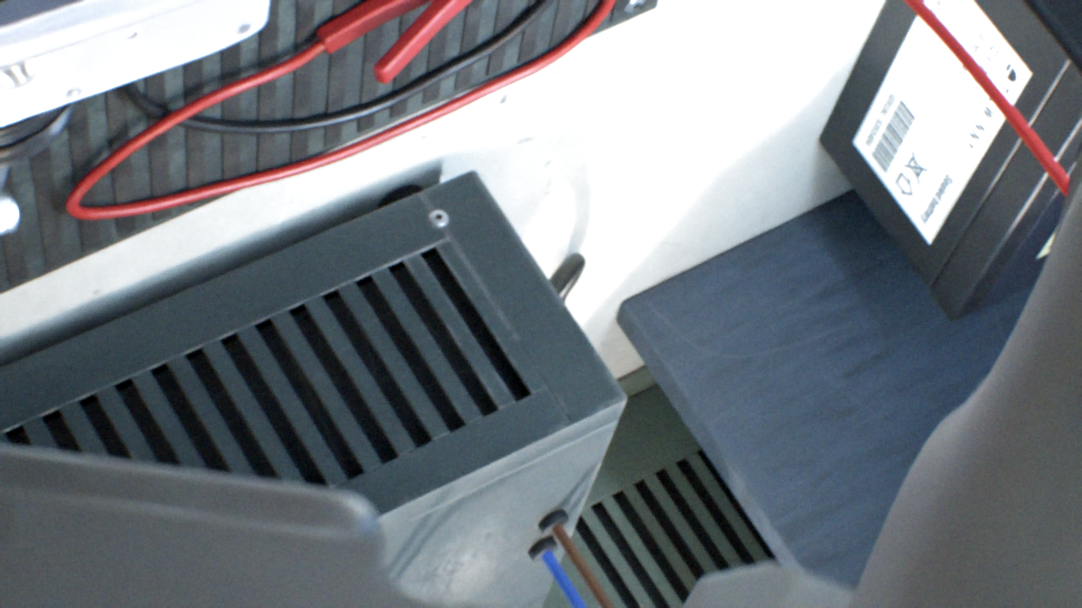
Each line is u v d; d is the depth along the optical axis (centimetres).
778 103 87.8
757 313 96.2
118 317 73.4
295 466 70.3
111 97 62.3
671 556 102.0
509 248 74.7
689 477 104.6
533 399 72.1
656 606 101.4
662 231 92.0
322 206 74.7
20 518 10.0
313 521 10.4
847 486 92.9
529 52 73.0
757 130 88.8
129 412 70.4
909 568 8.1
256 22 48.5
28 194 64.2
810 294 96.9
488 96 74.6
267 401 71.3
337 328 72.2
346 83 68.6
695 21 78.3
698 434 94.5
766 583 10.4
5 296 68.6
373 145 71.7
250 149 68.7
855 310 96.8
